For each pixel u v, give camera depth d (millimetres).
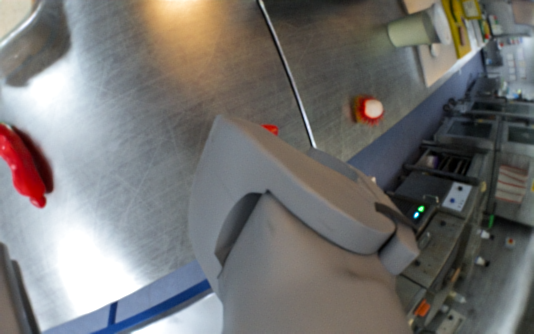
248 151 84
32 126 151
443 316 1087
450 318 767
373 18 340
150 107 213
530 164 924
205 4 215
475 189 1209
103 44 176
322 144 321
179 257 252
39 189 148
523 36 1259
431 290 867
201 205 113
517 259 918
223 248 104
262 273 56
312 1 276
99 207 202
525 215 1032
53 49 147
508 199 1208
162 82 214
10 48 92
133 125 208
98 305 206
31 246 158
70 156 180
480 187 1281
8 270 62
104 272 209
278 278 53
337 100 322
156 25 198
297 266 54
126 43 187
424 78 451
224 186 95
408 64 410
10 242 140
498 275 984
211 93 240
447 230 1135
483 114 1739
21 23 88
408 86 417
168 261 246
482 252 1307
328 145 327
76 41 159
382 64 364
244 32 243
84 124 183
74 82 169
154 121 218
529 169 943
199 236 111
